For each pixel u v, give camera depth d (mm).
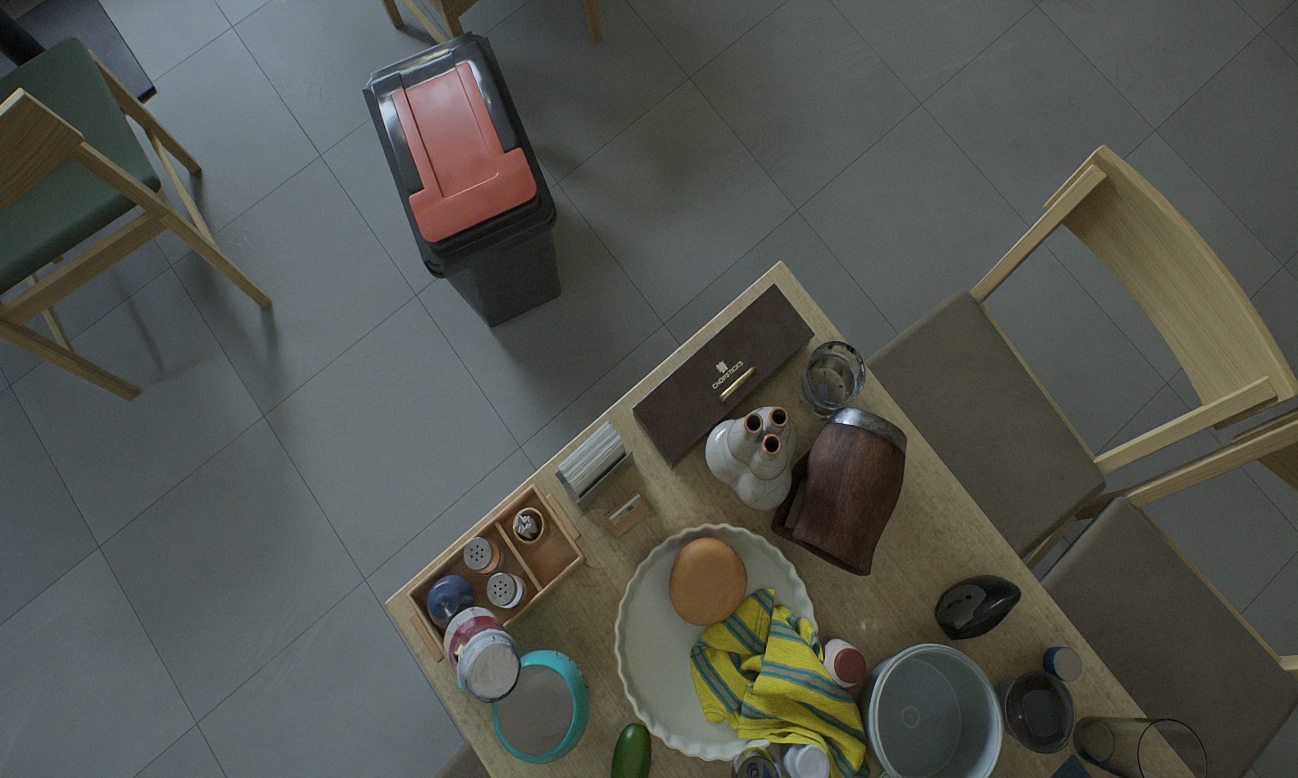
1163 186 2043
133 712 1733
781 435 970
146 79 2070
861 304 1962
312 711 1737
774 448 1028
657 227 2004
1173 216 1142
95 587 1792
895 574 1104
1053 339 1946
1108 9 2161
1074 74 2115
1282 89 2110
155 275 1962
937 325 1484
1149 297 1237
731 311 1189
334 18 2133
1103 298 1972
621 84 2095
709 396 1096
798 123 2074
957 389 1457
